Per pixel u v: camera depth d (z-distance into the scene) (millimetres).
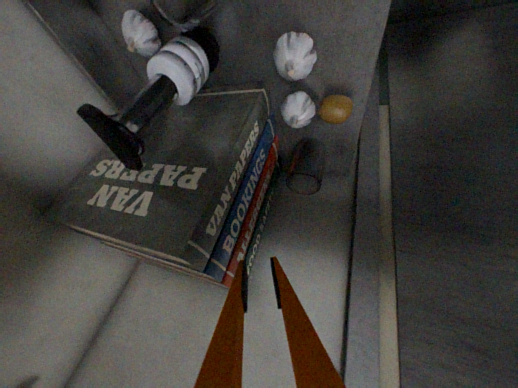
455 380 258
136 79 404
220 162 248
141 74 403
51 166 310
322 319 328
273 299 363
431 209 382
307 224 427
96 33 331
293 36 249
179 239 199
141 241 209
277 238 427
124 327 403
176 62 257
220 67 340
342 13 239
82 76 331
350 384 271
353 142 380
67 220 259
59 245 333
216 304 383
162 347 365
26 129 280
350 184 455
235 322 82
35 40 277
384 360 287
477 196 375
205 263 225
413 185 418
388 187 432
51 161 309
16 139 273
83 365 382
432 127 487
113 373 361
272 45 289
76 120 332
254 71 328
